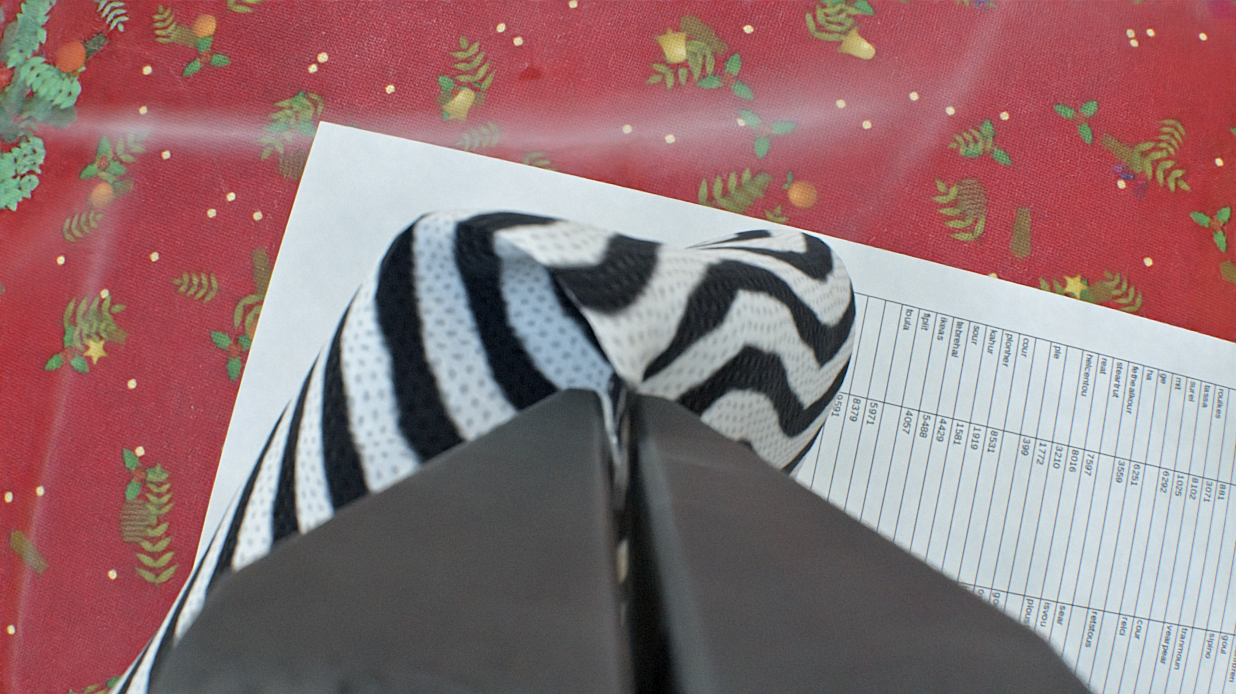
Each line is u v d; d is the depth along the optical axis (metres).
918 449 0.318
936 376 0.322
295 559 0.056
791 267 0.142
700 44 0.341
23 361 0.315
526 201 0.329
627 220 0.328
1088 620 0.310
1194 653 0.309
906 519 0.314
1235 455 0.320
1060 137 0.339
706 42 0.341
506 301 0.114
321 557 0.057
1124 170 0.338
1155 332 0.327
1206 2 0.351
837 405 0.320
